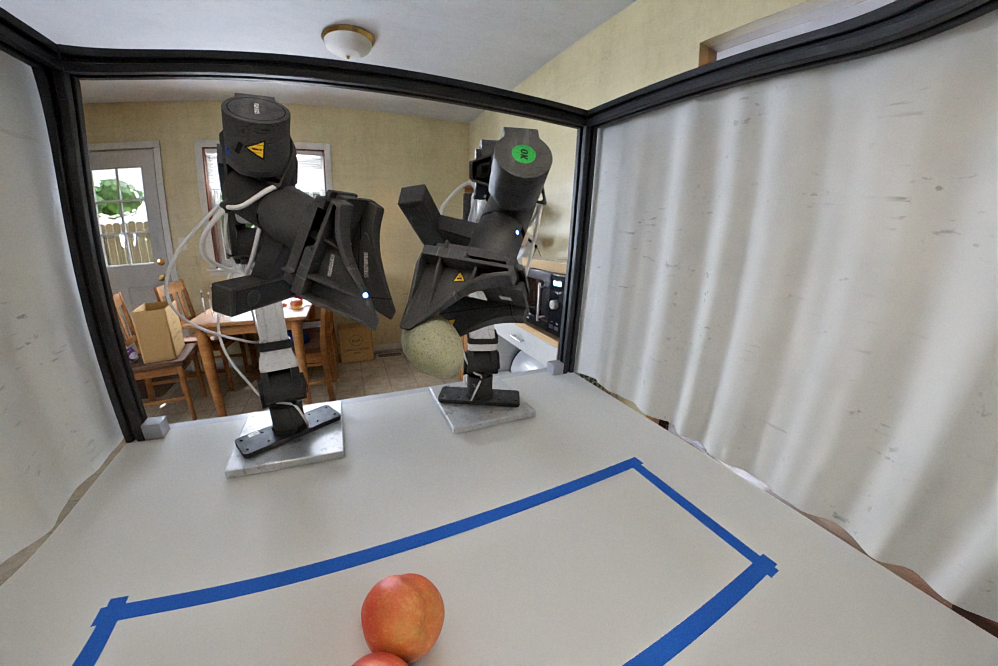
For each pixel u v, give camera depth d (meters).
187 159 2.453
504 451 0.647
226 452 0.594
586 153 0.830
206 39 1.523
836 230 0.421
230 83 2.130
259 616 0.324
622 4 1.343
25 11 1.121
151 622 0.291
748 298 0.552
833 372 0.436
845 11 1.057
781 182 0.475
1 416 0.330
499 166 0.296
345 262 0.293
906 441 0.356
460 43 1.793
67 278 0.471
